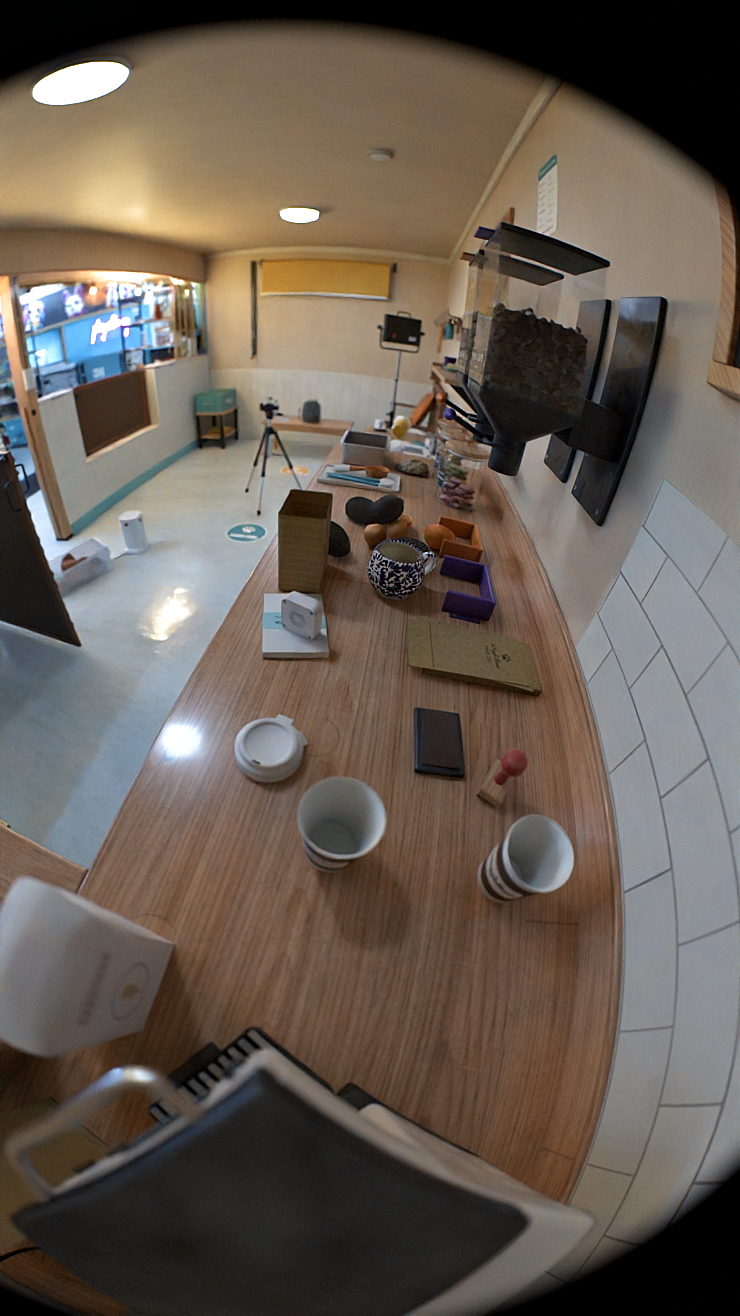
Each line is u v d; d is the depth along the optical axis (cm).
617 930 26.5
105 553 236.7
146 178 81.6
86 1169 8.9
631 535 39.0
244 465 367.1
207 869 39.7
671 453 28.1
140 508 301.4
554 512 65.3
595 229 23.8
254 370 374.9
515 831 35.4
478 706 54.6
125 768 147.0
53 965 16.6
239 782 46.8
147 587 224.8
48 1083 22.1
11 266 112.7
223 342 354.4
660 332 22.2
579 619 53.2
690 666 26.5
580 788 42.5
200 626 201.3
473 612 66.9
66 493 252.5
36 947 16.8
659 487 31.1
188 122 37.7
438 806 44.6
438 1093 23.2
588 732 43.7
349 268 257.4
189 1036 28.0
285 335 336.5
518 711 53.9
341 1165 7.4
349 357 341.0
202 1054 25.4
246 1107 9.4
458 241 166.9
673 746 27.4
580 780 43.0
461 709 54.2
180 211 138.2
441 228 147.9
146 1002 26.6
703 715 23.7
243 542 258.4
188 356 324.2
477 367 41.5
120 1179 6.3
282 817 43.9
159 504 305.1
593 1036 21.2
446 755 47.8
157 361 413.9
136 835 41.9
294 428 353.5
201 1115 9.4
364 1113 19.8
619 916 27.4
